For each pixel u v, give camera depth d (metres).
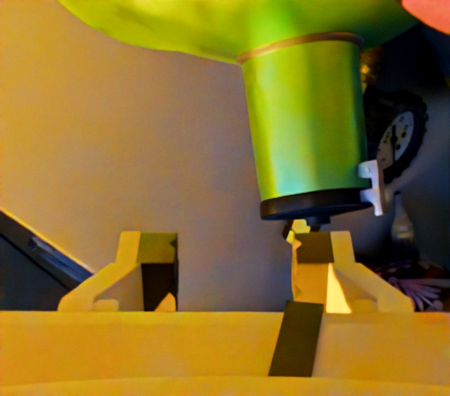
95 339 0.210
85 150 0.466
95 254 0.502
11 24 0.408
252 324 0.214
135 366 0.203
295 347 0.201
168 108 0.492
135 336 0.211
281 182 0.385
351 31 0.389
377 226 0.682
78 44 0.436
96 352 0.207
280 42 0.382
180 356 0.206
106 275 0.245
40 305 1.405
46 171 0.456
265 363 0.204
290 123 0.383
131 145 0.486
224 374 0.201
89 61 0.444
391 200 0.680
